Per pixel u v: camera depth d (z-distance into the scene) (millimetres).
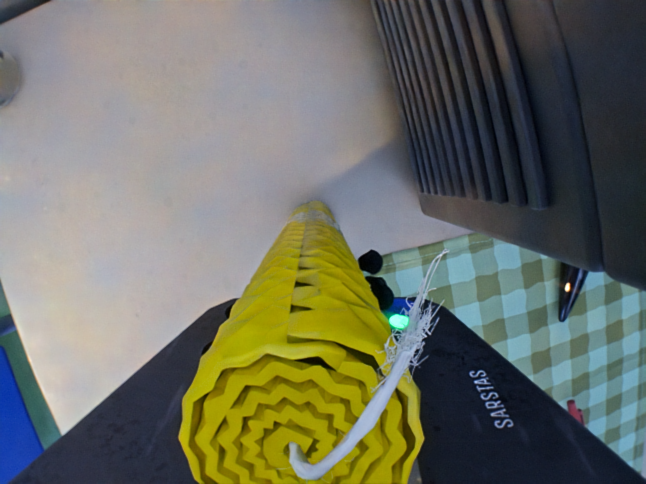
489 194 122
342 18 220
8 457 349
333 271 56
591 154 70
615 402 256
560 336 247
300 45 222
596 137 67
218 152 228
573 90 72
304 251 72
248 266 237
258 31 220
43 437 1040
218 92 224
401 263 238
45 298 236
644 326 249
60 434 1039
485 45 95
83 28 216
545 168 88
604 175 67
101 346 241
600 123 65
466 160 131
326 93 225
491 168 111
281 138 228
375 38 222
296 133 228
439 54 127
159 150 227
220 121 226
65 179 227
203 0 217
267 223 234
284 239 102
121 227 232
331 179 232
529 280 240
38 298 236
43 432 1037
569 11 63
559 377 251
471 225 148
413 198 234
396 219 235
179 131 226
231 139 227
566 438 53
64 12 214
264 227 234
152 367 72
